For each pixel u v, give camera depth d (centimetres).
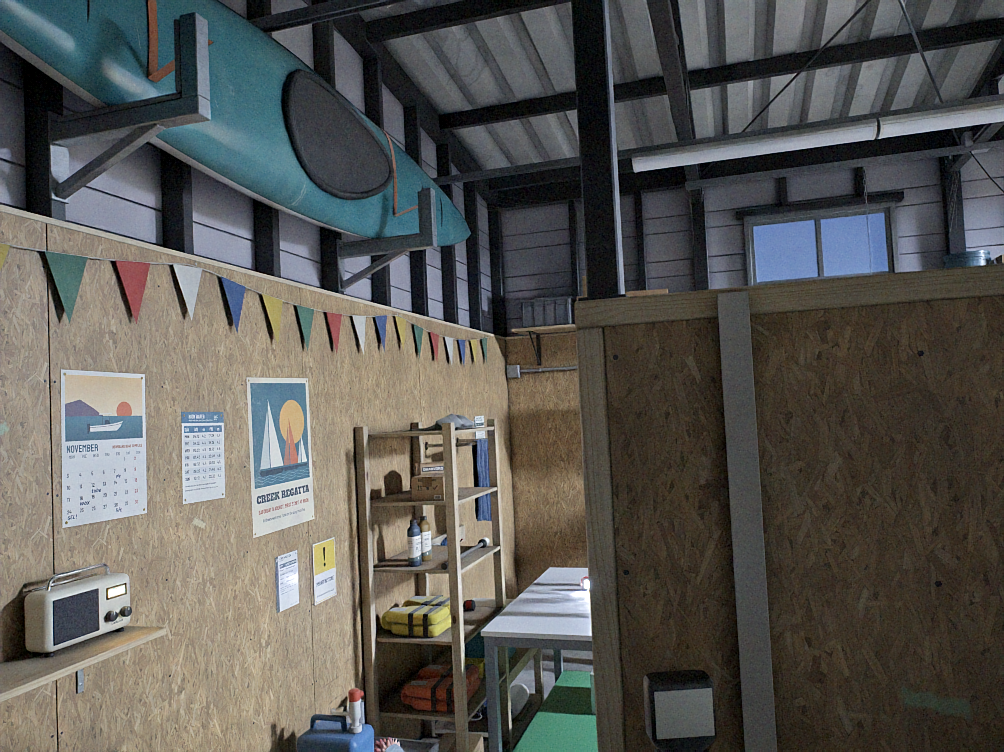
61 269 202.0
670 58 320.4
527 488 590.4
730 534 102.0
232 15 241.2
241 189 258.3
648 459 105.6
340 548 336.1
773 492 100.6
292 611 297.8
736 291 102.6
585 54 112.4
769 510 100.7
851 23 410.3
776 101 476.5
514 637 336.9
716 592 102.4
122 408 221.1
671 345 105.1
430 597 381.2
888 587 96.2
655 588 104.8
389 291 403.0
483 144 529.8
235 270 276.1
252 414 280.4
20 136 205.7
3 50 202.4
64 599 186.4
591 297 109.6
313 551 314.2
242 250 297.1
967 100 381.1
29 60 179.9
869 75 448.3
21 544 187.9
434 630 348.1
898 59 443.9
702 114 491.6
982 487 93.4
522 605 381.0
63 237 205.2
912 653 95.1
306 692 303.7
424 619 348.4
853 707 97.0
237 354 274.3
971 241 512.8
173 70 204.8
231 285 270.9
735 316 100.5
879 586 96.5
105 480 213.5
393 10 387.7
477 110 479.1
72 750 198.4
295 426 307.1
